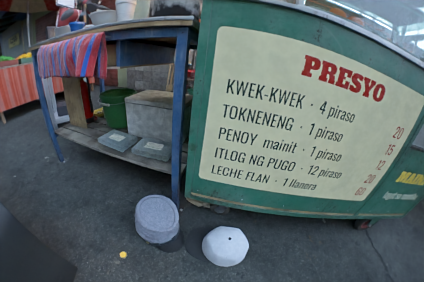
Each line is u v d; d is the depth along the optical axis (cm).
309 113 34.3
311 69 29.7
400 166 30.0
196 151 47.6
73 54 37.2
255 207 53.1
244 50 32.1
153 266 44.0
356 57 24.5
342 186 40.2
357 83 27.0
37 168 73.1
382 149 30.7
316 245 51.0
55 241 40.5
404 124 25.0
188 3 35.9
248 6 27.3
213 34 32.1
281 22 27.1
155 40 69.3
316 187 43.0
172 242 51.1
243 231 61.7
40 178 67.0
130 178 85.4
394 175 32.1
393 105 24.8
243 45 31.7
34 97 150.5
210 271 44.5
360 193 39.3
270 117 37.5
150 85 281.7
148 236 47.6
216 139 44.1
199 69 36.5
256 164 44.6
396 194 34.3
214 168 48.8
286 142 39.3
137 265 43.1
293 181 44.1
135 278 38.3
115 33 39.0
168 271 43.1
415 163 27.2
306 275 39.0
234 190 51.2
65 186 68.3
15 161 71.1
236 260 44.1
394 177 32.3
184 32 35.2
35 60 52.4
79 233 48.0
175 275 42.0
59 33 42.6
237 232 52.7
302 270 41.4
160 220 48.1
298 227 61.9
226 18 29.7
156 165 64.7
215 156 46.7
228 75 35.7
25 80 130.3
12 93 115.9
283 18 26.5
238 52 32.7
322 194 43.6
